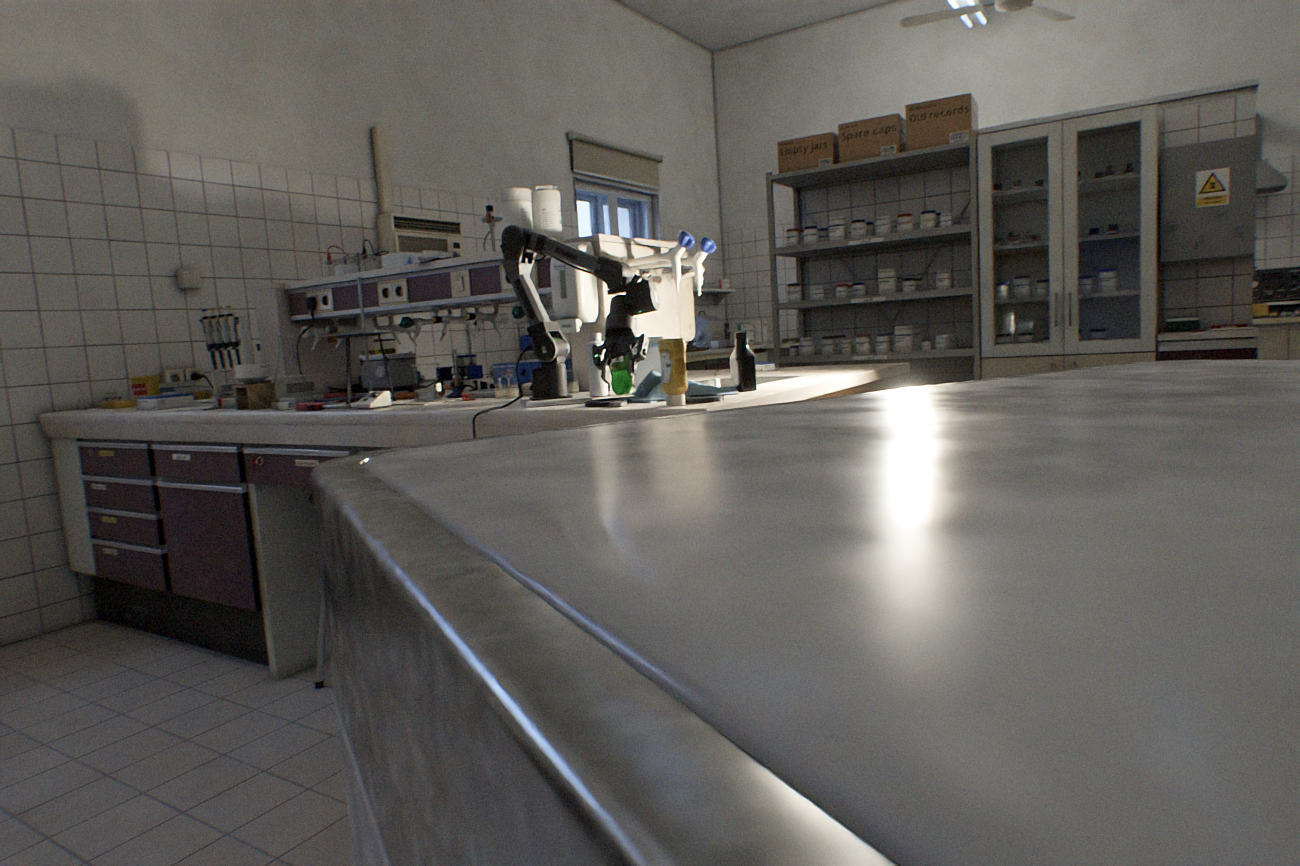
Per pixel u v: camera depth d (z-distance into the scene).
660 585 0.173
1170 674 0.116
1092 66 6.421
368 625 0.258
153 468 2.958
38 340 3.337
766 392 1.981
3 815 1.992
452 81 5.237
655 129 7.269
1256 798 0.086
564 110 6.192
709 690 0.121
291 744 2.262
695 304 7.875
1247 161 3.838
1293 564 0.160
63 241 3.409
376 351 4.132
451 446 0.442
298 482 2.475
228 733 2.355
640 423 0.496
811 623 0.145
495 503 0.274
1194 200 3.966
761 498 0.255
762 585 0.168
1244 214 3.869
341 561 0.312
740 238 8.209
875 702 0.114
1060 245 4.135
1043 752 0.098
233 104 4.026
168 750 2.274
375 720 0.269
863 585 0.164
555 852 0.107
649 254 2.598
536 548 0.211
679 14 7.121
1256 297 5.688
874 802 0.090
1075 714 0.107
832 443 0.362
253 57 4.112
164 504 2.926
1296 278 5.558
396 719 0.225
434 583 0.189
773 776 0.098
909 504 0.233
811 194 5.252
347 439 2.299
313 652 2.832
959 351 4.465
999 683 0.117
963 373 4.892
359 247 4.642
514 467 0.352
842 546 0.194
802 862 0.082
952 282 4.548
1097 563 0.169
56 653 3.122
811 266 5.313
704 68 8.011
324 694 2.582
